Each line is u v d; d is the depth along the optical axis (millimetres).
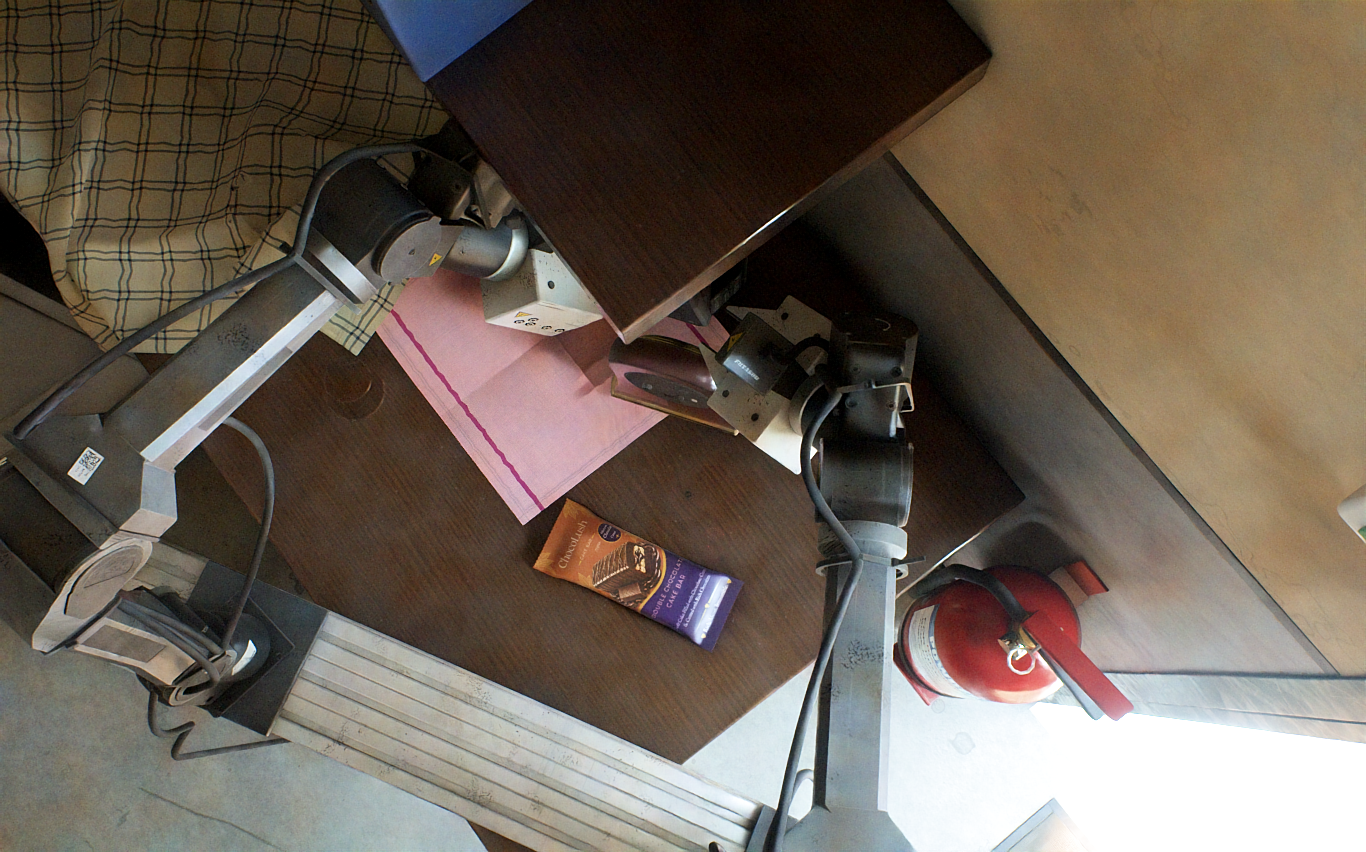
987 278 916
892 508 709
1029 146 729
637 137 693
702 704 1132
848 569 703
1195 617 1013
